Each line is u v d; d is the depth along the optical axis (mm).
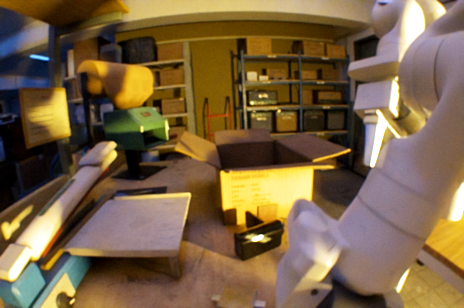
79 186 407
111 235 388
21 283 201
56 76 607
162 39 3305
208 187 807
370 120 259
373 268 132
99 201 565
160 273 386
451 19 110
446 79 94
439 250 314
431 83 112
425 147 110
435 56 104
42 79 5757
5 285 185
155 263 415
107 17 577
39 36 2222
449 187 106
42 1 374
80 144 936
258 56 3026
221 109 3680
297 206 192
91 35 2525
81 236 380
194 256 436
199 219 586
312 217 172
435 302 906
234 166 832
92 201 535
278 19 2707
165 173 996
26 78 4975
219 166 522
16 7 342
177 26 3266
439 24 120
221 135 865
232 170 446
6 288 183
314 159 535
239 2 2370
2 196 1549
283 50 3482
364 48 2831
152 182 886
